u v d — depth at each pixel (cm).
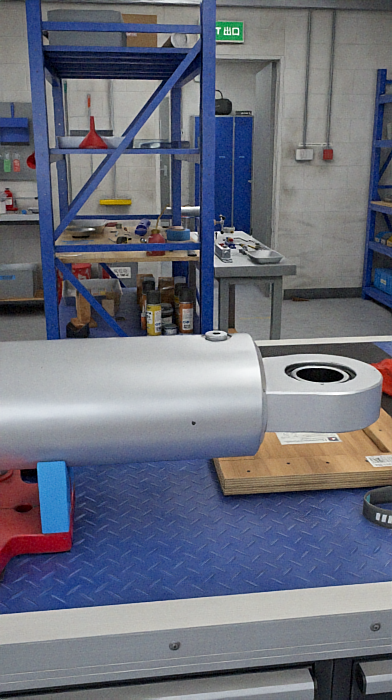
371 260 615.4
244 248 321.4
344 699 79.3
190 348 79.8
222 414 77.4
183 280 321.9
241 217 1027.0
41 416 74.7
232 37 550.1
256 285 687.7
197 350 79.5
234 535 85.1
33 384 75.0
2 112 545.8
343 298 629.5
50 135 557.4
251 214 1027.7
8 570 78.0
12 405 74.3
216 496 94.6
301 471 95.4
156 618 69.8
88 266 557.5
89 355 77.8
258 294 646.1
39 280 589.6
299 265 617.0
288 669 77.0
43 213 264.9
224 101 988.8
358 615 70.9
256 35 556.8
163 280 385.8
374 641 72.2
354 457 99.7
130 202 572.5
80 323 312.8
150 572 77.8
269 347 163.1
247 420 78.0
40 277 589.0
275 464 97.5
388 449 102.6
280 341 168.5
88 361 77.2
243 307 594.1
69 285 394.4
